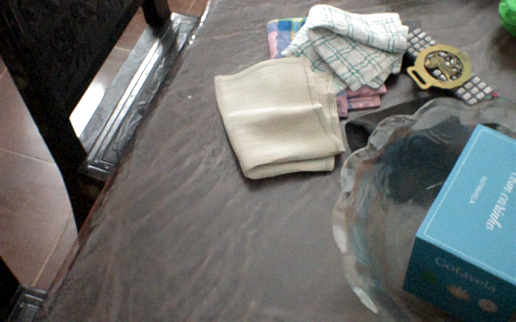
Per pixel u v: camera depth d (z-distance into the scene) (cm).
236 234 87.1
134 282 83.9
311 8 103.0
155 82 142.2
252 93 97.3
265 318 80.8
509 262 63.4
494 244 64.5
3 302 116.4
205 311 81.5
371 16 102.6
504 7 101.6
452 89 96.3
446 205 67.1
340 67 97.4
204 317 81.1
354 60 97.8
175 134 96.1
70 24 120.8
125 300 82.6
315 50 99.4
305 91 95.6
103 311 81.9
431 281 69.3
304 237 86.5
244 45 105.0
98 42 130.4
